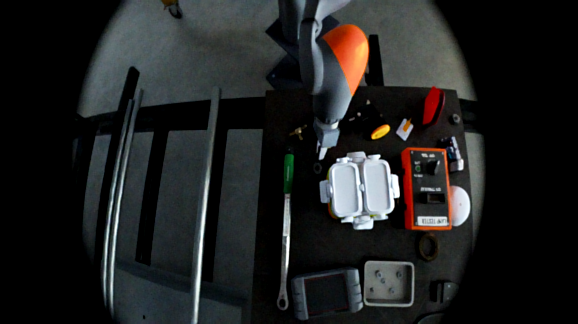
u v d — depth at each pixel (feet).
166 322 2.493
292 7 2.882
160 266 4.527
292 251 2.192
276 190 2.370
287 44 3.467
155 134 3.524
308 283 1.981
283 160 2.430
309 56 1.359
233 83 5.148
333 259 2.090
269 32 3.611
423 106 2.213
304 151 2.400
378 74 2.895
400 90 2.311
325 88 1.446
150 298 2.612
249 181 4.493
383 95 2.343
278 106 2.596
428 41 4.274
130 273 2.784
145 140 5.427
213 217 3.035
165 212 4.795
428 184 1.784
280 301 2.048
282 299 2.048
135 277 2.730
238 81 5.127
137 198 5.080
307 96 2.542
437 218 1.703
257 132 4.705
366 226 1.645
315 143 2.393
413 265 1.825
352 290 1.878
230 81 5.182
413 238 1.960
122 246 4.889
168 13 6.501
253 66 5.127
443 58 4.109
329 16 3.418
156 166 3.461
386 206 1.583
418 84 4.126
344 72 1.346
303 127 2.415
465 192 1.846
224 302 2.429
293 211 2.280
